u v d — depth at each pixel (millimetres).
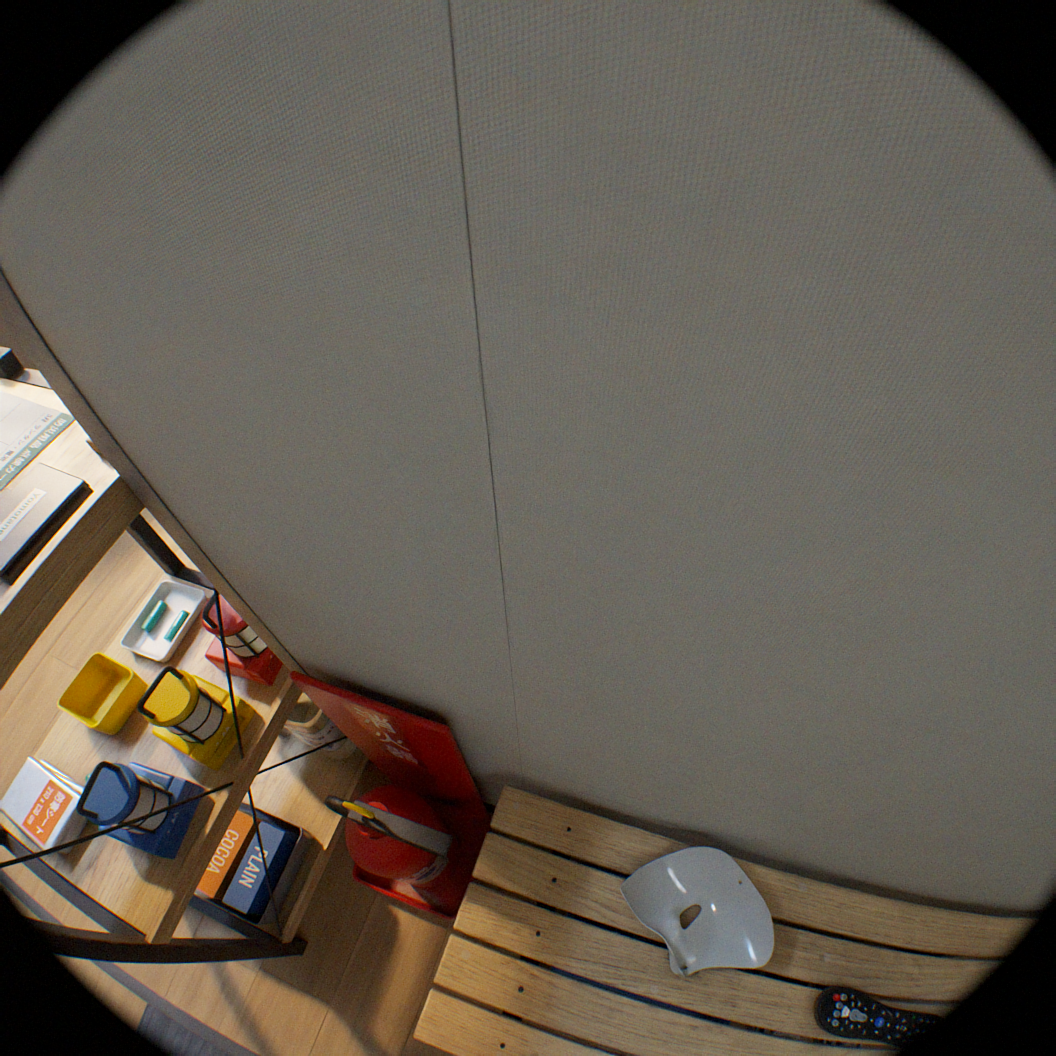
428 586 370
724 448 199
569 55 120
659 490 227
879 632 252
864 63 101
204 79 146
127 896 569
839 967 588
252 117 153
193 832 618
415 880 848
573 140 135
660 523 243
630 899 617
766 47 106
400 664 526
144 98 155
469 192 155
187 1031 823
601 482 234
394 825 644
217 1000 870
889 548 209
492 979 596
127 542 1496
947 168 110
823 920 621
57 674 1252
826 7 95
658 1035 557
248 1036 836
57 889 565
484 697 521
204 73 144
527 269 169
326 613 481
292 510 348
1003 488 170
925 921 609
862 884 686
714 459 205
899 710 302
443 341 202
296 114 149
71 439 454
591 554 279
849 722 331
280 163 164
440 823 864
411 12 120
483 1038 558
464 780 769
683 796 577
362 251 182
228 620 650
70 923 920
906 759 348
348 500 315
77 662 1273
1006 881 519
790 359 164
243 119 154
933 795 382
